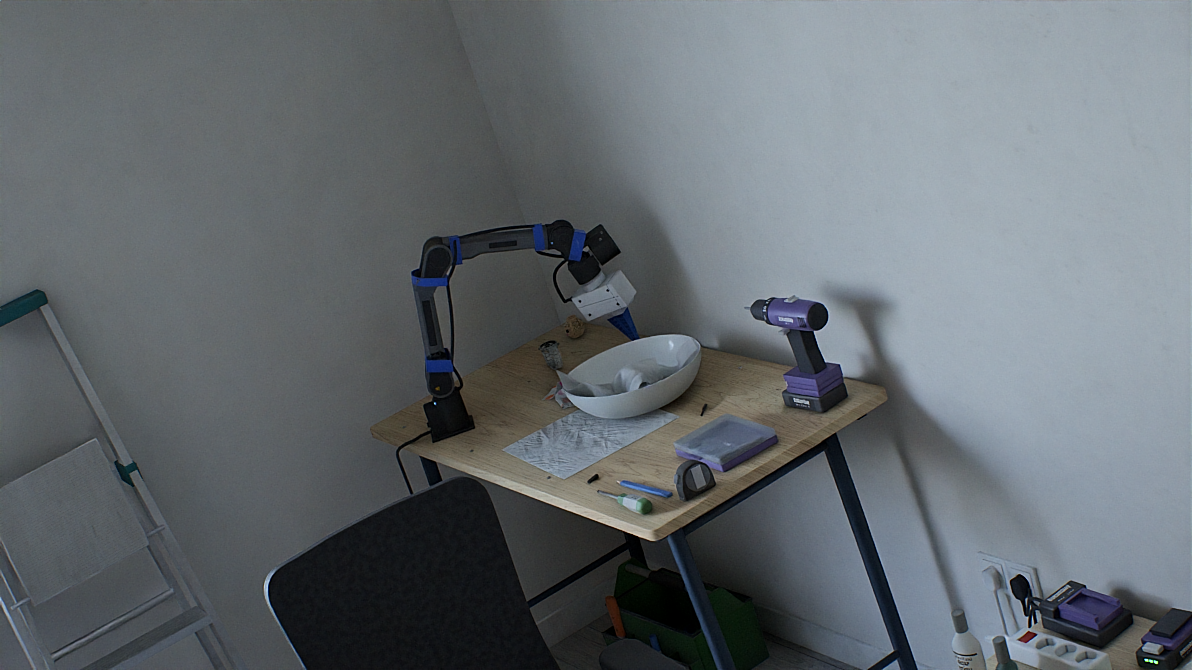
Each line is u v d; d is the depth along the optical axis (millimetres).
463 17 4682
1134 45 2940
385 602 3474
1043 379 3496
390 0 4627
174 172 4399
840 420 3823
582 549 5112
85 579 4167
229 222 4486
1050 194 3259
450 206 4783
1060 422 3509
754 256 4108
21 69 4178
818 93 3669
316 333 4638
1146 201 3073
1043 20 3082
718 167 4068
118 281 4362
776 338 4181
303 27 4519
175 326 4448
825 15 3543
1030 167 3270
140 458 4442
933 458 3896
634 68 4160
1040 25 3093
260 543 4628
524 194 4835
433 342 4342
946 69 3335
